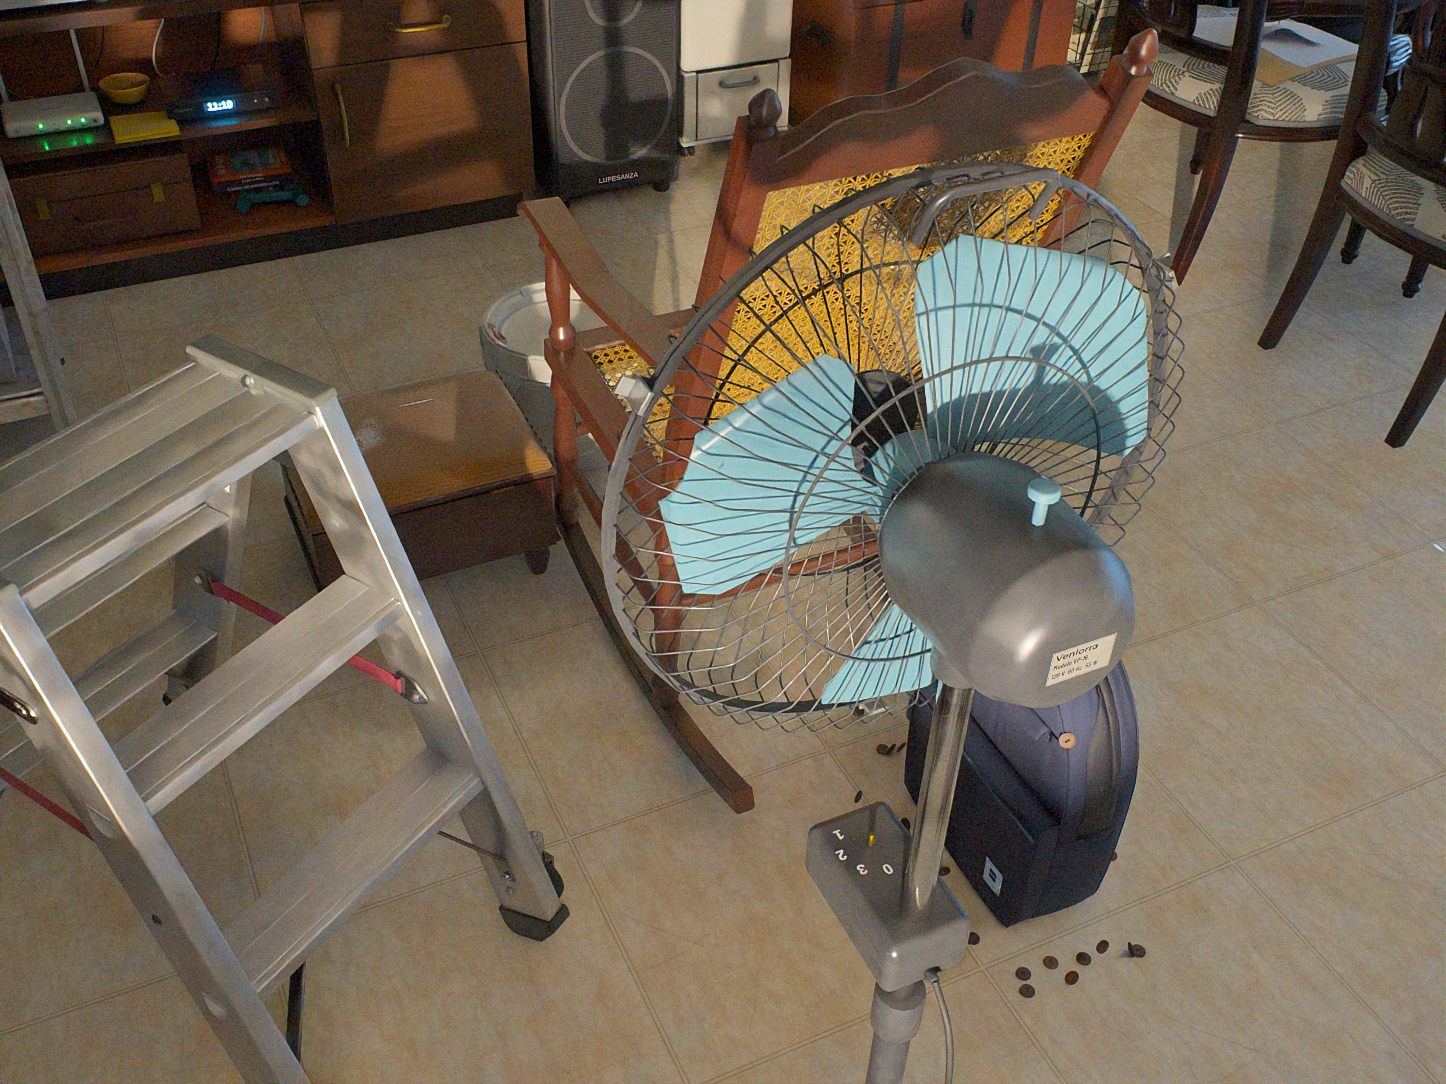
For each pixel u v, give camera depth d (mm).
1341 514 2634
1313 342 3131
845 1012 1787
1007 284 878
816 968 1837
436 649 1627
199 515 1703
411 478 2215
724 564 923
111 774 1316
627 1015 1777
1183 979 1836
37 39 3187
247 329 3076
